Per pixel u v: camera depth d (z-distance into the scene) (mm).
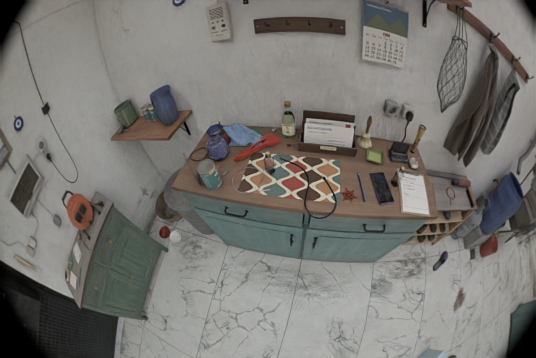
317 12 489
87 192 779
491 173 642
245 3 493
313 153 822
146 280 1014
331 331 852
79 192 693
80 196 586
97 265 564
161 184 1734
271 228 863
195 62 749
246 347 804
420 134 670
